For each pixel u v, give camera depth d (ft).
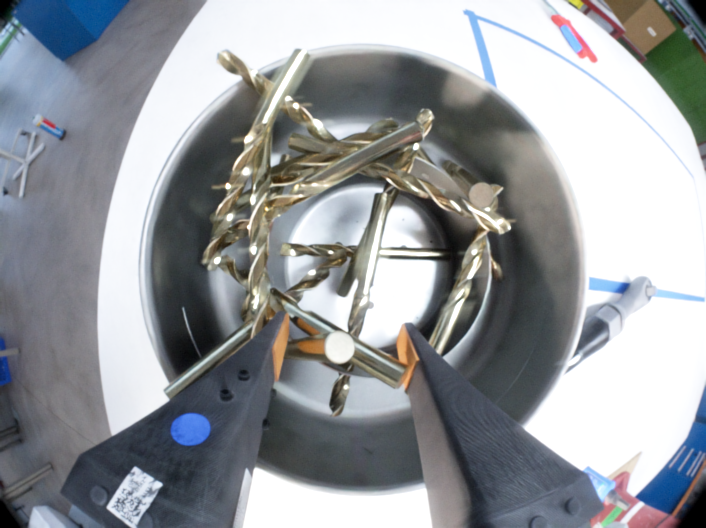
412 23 0.736
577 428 0.627
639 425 0.639
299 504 0.566
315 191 0.403
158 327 0.345
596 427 0.630
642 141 0.796
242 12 0.712
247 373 0.208
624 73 0.875
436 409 0.204
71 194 2.864
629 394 0.651
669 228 0.756
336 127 0.658
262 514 0.553
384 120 0.364
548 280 0.481
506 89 0.727
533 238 0.533
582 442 0.621
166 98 0.661
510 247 0.630
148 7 3.345
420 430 0.226
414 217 0.653
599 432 0.628
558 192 0.420
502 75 0.734
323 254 0.571
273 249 0.496
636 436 0.632
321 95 0.514
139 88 3.098
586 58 0.823
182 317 0.423
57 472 2.094
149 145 0.643
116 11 3.200
